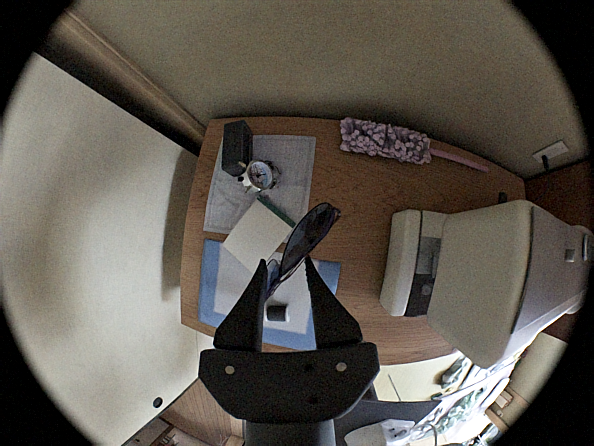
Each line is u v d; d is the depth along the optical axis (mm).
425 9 74
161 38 150
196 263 374
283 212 357
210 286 360
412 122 321
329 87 286
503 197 122
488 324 57
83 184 178
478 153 315
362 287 322
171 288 450
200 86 300
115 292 253
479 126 226
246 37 185
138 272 330
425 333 286
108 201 244
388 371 873
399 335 297
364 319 314
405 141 307
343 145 322
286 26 164
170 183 425
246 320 121
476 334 65
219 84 298
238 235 356
